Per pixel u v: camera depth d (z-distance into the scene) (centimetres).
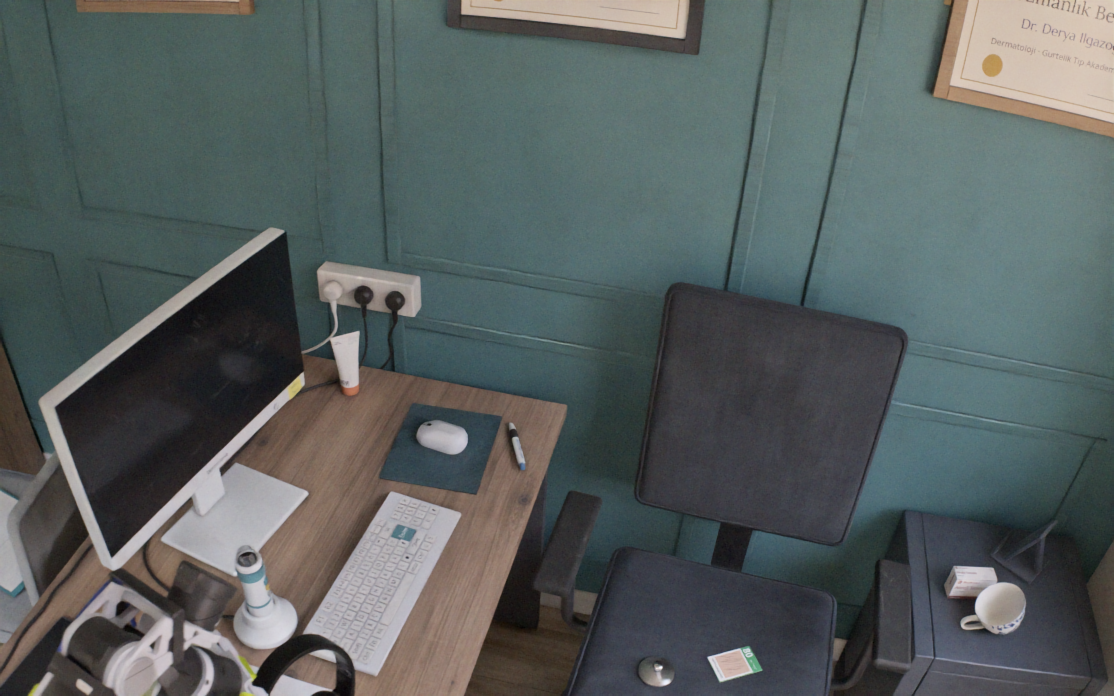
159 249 196.6
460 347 192.0
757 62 143.0
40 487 144.7
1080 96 130.0
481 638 137.4
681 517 205.4
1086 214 142.1
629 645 163.5
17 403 239.8
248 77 166.1
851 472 165.4
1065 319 154.4
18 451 242.8
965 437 174.7
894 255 156.5
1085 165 137.3
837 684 165.5
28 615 131.4
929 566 171.6
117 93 174.8
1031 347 159.5
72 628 69.5
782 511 172.9
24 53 173.9
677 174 158.2
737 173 155.3
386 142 167.1
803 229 158.2
